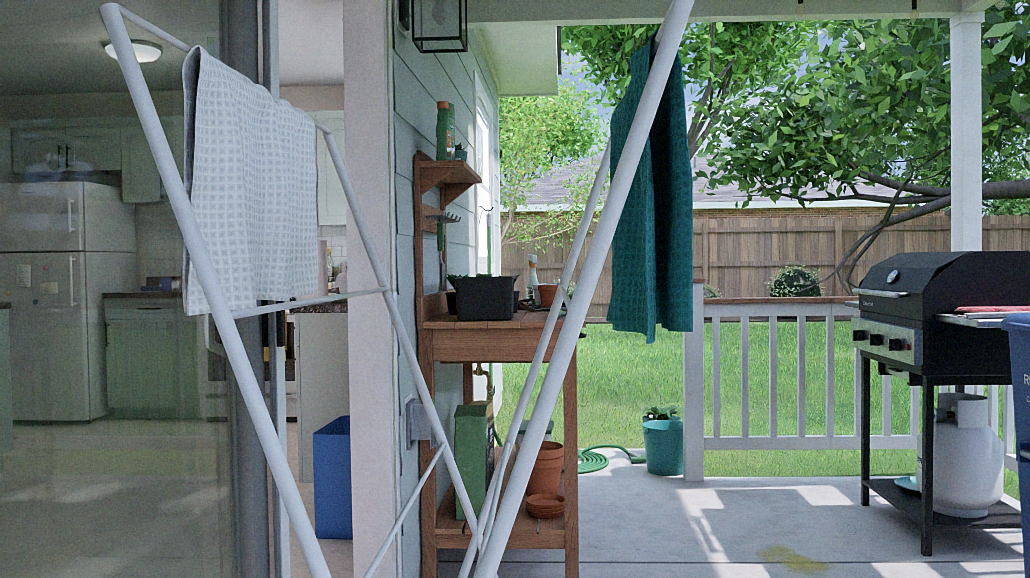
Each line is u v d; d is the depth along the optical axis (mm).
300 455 3636
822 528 3224
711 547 3035
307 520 602
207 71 738
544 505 2715
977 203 3824
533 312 3031
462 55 3930
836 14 3835
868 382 3488
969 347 2865
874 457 4339
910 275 3051
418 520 2641
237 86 809
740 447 3943
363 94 2236
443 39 2350
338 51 5095
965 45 3804
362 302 2254
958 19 3813
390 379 2267
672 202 723
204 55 725
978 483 2908
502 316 2624
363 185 2244
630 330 824
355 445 2268
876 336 3178
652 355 9022
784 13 3839
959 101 3845
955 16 3842
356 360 2260
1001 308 2731
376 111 2235
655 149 792
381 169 2240
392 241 2305
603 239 583
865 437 3495
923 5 3804
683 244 704
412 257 2588
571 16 3892
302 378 3623
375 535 2273
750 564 2858
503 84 6199
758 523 3301
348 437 3155
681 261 707
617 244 839
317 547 602
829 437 3919
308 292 1036
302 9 4235
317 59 5287
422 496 2633
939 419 3034
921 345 2874
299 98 6084
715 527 3262
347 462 3159
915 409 3897
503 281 2616
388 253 2260
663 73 579
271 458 597
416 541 2590
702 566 2848
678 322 712
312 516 3470
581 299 585
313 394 3622
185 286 738
